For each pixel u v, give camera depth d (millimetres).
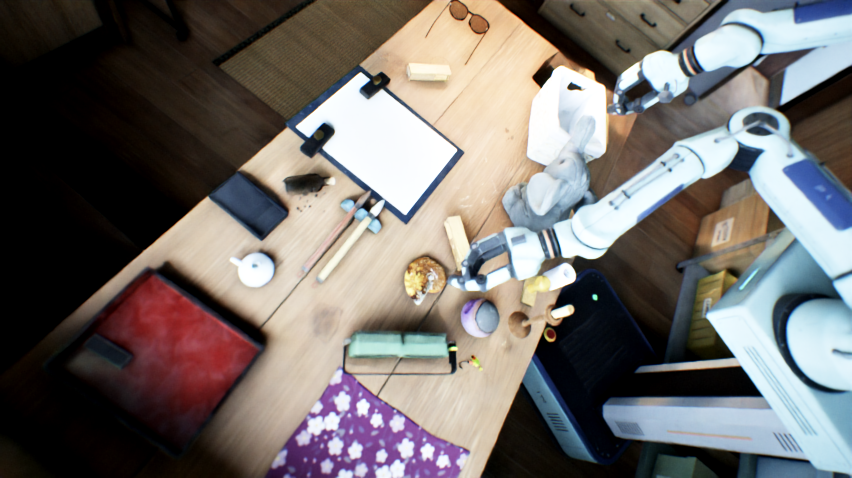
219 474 651
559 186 866
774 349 732
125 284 709
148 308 701
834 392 714
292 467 685
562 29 2637
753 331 747
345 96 1012
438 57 1178
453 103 1127
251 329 746
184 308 719
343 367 733
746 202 2145
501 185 1070
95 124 1480
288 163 897
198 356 698
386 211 930
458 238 926
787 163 714
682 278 2145
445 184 1013
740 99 3068
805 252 872
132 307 694
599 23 2486
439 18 1245
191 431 655
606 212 782
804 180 692
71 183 1381
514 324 914
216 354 708
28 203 962
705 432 1063
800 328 707
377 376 786
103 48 1590
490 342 889
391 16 2188
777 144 733
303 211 866
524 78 1266
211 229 791
